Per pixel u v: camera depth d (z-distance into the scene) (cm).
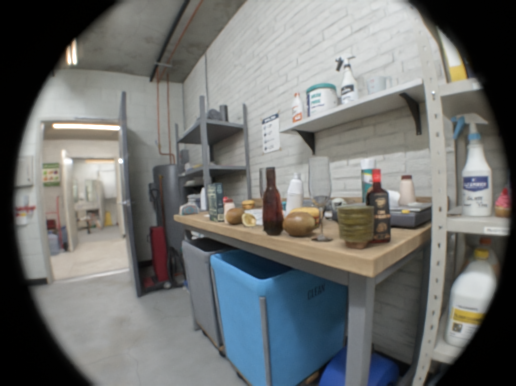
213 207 107.8
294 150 154.6
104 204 842.8
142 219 312.2
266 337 76.7
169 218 282.0
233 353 104.1
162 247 237.6
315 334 96.3
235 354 102.3
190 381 109.6
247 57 191.3
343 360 80.0
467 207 54.6
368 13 100.1
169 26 209.5
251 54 185.7
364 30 103.7
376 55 101.1
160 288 237.4
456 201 77.6
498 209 46.3
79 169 784.3
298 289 86.5
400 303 102.3
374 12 97.4
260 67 178.1
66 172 407.2
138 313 183.0
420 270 94.3
